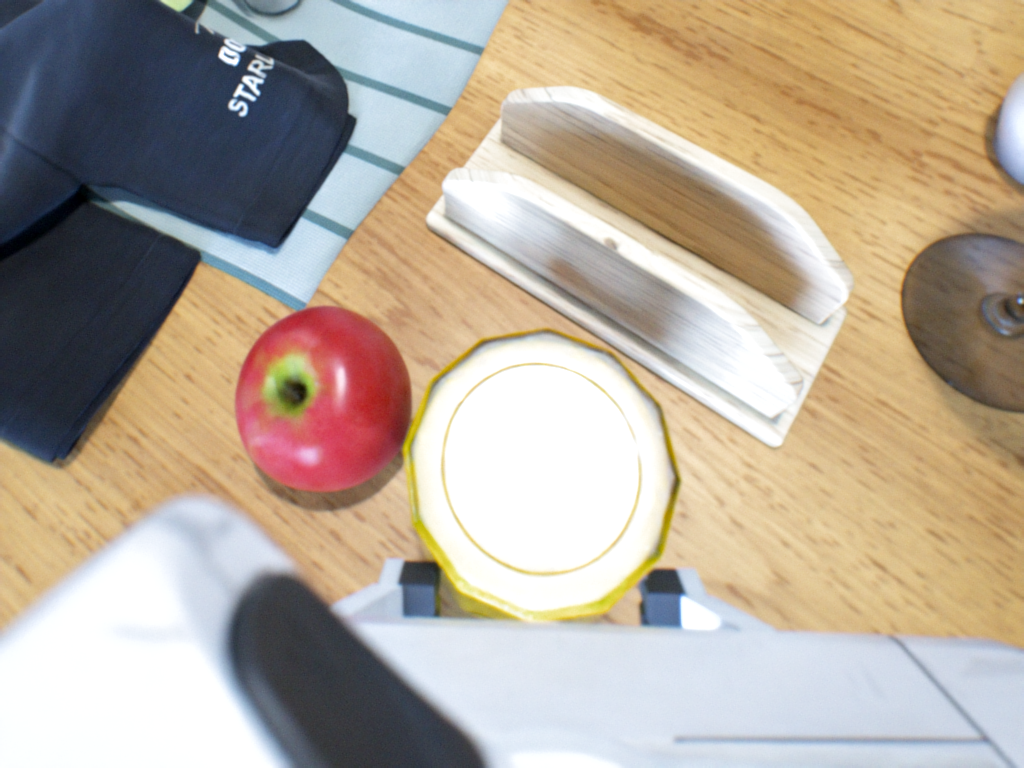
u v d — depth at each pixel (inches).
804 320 14.17
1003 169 15.62
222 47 16.20
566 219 12.26
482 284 15.34
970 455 13.40
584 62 17.42
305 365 12.36
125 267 15.68
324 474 12.07
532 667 6.44
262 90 16.31
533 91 14.26
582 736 4.87
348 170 16.61
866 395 13.94
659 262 11.84
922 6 17.44
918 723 5.76
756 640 6.75
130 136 16.04
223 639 2.85
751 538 13.08
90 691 2.72
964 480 13.23
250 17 18.61
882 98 16.51
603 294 13.68
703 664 6.45
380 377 12.39
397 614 8.37
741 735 5.66
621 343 14.25
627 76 17.18
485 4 18.27
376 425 12.16
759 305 14.34
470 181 13.49
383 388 12.36
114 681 2.70
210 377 14.91
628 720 5.83
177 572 2.91
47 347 14.52
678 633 6.89
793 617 12.54
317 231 16.04
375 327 13.17
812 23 17.45
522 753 4.74
